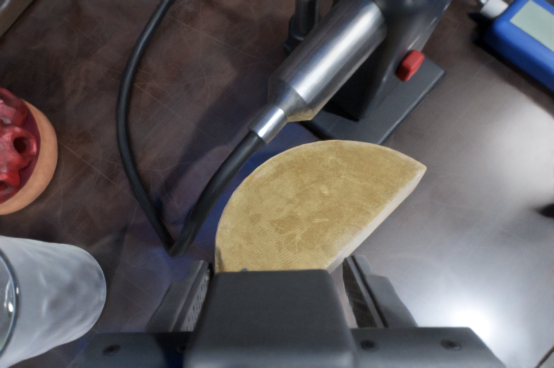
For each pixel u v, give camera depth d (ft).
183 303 0.487
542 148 0.808
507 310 0.773
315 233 0.607
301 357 0.208
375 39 0.498
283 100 0.491
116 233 0.896
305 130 0.875
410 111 0.817
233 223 0.628
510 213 0.798
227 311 0.253
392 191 0.637
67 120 0.953
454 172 0.823
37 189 0.908
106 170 0.921
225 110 0.906
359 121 0.823
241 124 0.896
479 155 0.821
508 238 0.792
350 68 0.499
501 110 0.829
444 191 0.820
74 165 0.934
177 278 0.864
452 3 0.875
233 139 0.893
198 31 0.943
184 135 0.910
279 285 0.284
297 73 0.479
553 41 0.770
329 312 0.243
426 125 0.844
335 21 0.485
